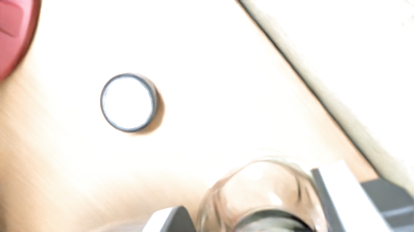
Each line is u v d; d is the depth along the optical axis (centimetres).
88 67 25.3
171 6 23.9
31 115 26.4
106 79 25.5
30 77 25.6
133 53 24.9
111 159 27.1
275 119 25.8
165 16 24.1
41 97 26.0
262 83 25.1
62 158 27.3
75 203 28.3
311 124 25.8
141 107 24.1
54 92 25.9
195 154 26.8
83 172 27.5
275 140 26.2
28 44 24.8
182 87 25.4
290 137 26.1
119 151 26.9
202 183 27.4
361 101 16.5
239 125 26.0
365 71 13.0
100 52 25.0
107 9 24.1
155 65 25.1
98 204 28.2
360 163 26.4
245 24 24.1
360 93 15.7
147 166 27.2
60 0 24.1
